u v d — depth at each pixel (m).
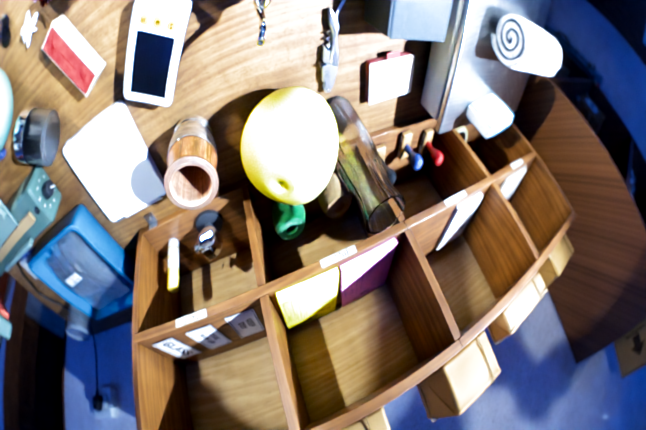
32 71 0.138
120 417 0.488
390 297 0.490
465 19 0.262
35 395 0.969
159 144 0.335
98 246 0.342
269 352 0.458
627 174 0.211
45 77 0.160
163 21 0.204
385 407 0.501
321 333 0.469
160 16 0.198
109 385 0.535
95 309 0.465
